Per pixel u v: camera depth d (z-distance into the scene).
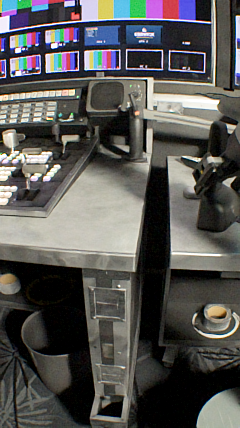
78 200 0.673
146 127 1.047
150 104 0.977
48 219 0.589
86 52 1.307
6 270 1.461
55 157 0.842
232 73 1.257
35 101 1.038
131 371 0.824
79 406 0.945
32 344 1.011
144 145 1.161
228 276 0.608
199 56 1.255
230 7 1.212
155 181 1.274
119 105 0.963
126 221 0.581
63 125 1.013
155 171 1.255
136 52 1.284
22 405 0.925
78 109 1.014
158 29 1.222
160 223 1.353
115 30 1.245
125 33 1.248
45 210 0.588
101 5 1.193
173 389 1.014
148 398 0.981
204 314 1.126
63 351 1.143
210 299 1.242
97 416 0.681
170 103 1.125
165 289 0.945
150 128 1.012
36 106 1.033
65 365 0.886
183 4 1.149
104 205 0.648
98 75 1.006
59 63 1.341
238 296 1.221
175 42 1.240
